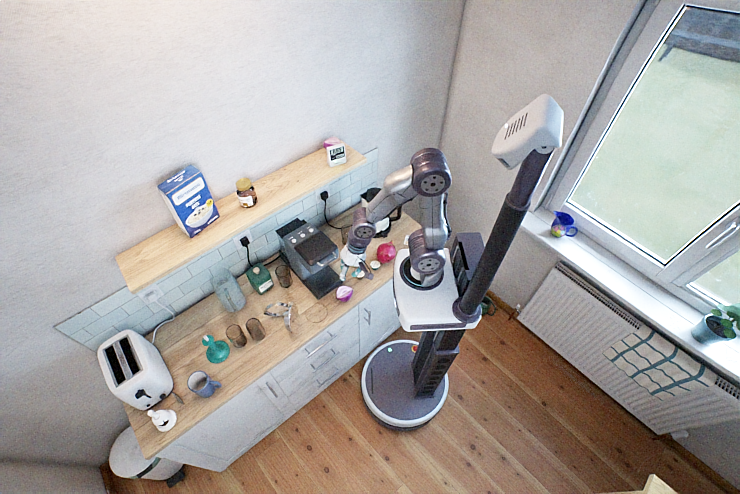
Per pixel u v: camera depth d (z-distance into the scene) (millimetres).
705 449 1793
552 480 1828
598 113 1446
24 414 1229
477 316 1003
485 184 2099
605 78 1367
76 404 1375
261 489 1769
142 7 779
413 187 793
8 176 794
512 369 2260
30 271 952
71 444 1497
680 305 1562
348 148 1531
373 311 1836
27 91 731
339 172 1424
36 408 1249
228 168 1253
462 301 983
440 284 1080
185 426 1191
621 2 1125
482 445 1953
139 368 1201
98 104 834
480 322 2483
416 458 1905
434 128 2062
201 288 1508
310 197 1666
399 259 1136
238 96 1105
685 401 1626
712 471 1827
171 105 969
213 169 1209
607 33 1201
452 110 1988
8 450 1282
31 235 900
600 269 1692
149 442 1147
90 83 797
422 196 822
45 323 1075
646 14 1162
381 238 1804
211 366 1344
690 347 1434
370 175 1896
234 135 1187
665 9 1108
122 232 1091
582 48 1291
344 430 1996
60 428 1393
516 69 1554
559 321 2054
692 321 1506
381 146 1819
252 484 1782
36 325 1058
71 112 804
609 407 2090
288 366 1503
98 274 1112
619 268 1699
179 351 1375
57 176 863
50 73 738
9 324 999
